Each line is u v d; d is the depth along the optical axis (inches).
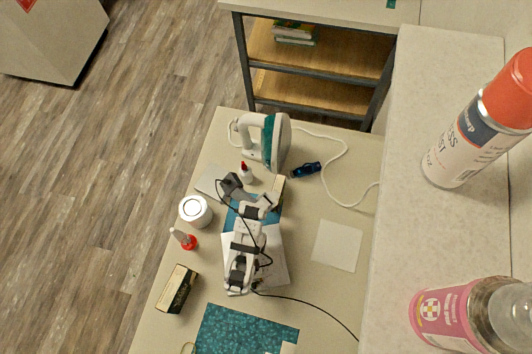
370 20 48.58
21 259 70.96
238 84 86.82
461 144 14.42
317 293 32.77
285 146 35.20
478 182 17.97
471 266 16.30
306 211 36.06
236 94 85.60
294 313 32.14
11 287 68.76
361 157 38.33
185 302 32.89
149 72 89.44
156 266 69.36
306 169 37.86
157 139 81.25
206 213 33.64
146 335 31.85
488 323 9.97
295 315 32.06
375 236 17.08
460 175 16.07
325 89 76.13
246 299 32.79
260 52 65.30
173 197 75.21
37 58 76.30
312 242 34.73
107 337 64.42
